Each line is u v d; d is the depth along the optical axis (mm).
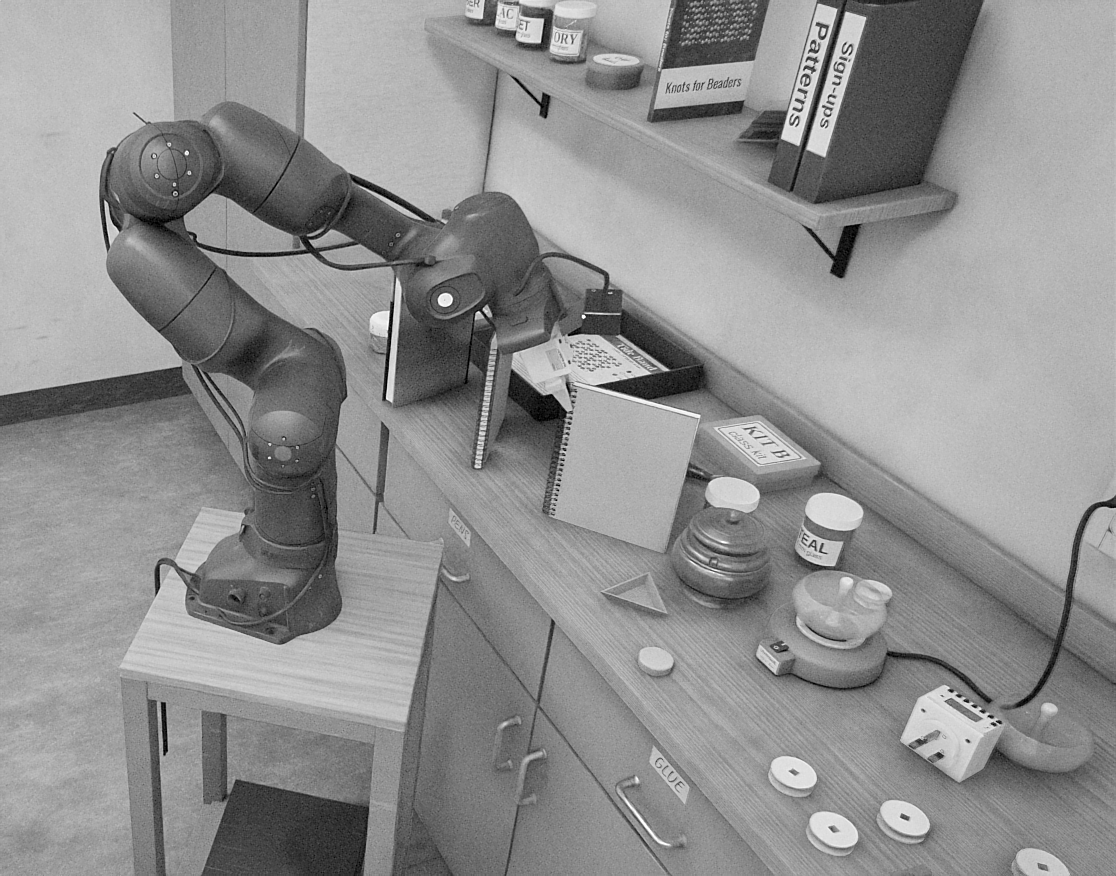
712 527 1513
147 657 1603
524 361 1569
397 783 1566
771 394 1890
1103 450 1414
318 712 1534
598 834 1633
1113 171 1346
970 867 1222
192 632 1645
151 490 3333
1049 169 1413
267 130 1415
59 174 3270
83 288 3474
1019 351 1490
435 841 2205
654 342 2101
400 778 1562
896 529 1695
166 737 2000
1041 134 1415
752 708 1403
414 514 2019
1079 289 1405
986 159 1485
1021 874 1213
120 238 1412
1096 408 1412
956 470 1606
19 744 2541
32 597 2945
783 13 1744
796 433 1844
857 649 1423
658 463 1585
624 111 1821
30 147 3205
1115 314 1372
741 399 1945
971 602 1564
